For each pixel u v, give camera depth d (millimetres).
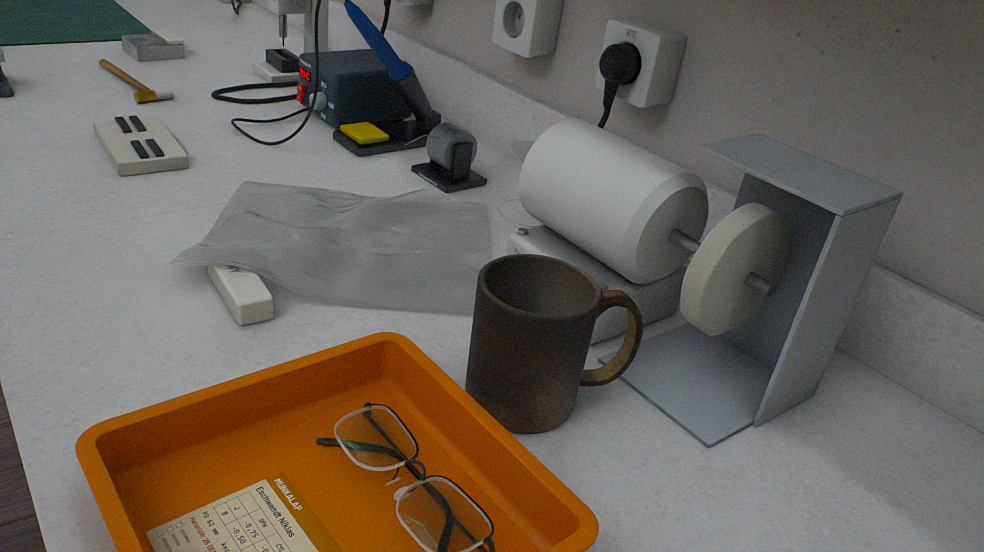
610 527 440
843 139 611
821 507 474
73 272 606
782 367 508
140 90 997
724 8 673
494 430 443
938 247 569
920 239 579
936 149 555
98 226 674
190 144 860
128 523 356
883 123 582
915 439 545
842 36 593
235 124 901
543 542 418
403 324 596
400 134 933
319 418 486
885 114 580
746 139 545
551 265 517
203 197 748
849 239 472
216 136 889
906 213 583
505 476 438
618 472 481
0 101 906
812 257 548
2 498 1484
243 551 392
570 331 460
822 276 474
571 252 629
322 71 934
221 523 405
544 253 623
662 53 698
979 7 513
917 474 512
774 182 480
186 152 839
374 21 1155
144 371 512
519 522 429
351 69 937
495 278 510
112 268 618
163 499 415
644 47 703
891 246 598
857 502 482
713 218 716
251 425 467
